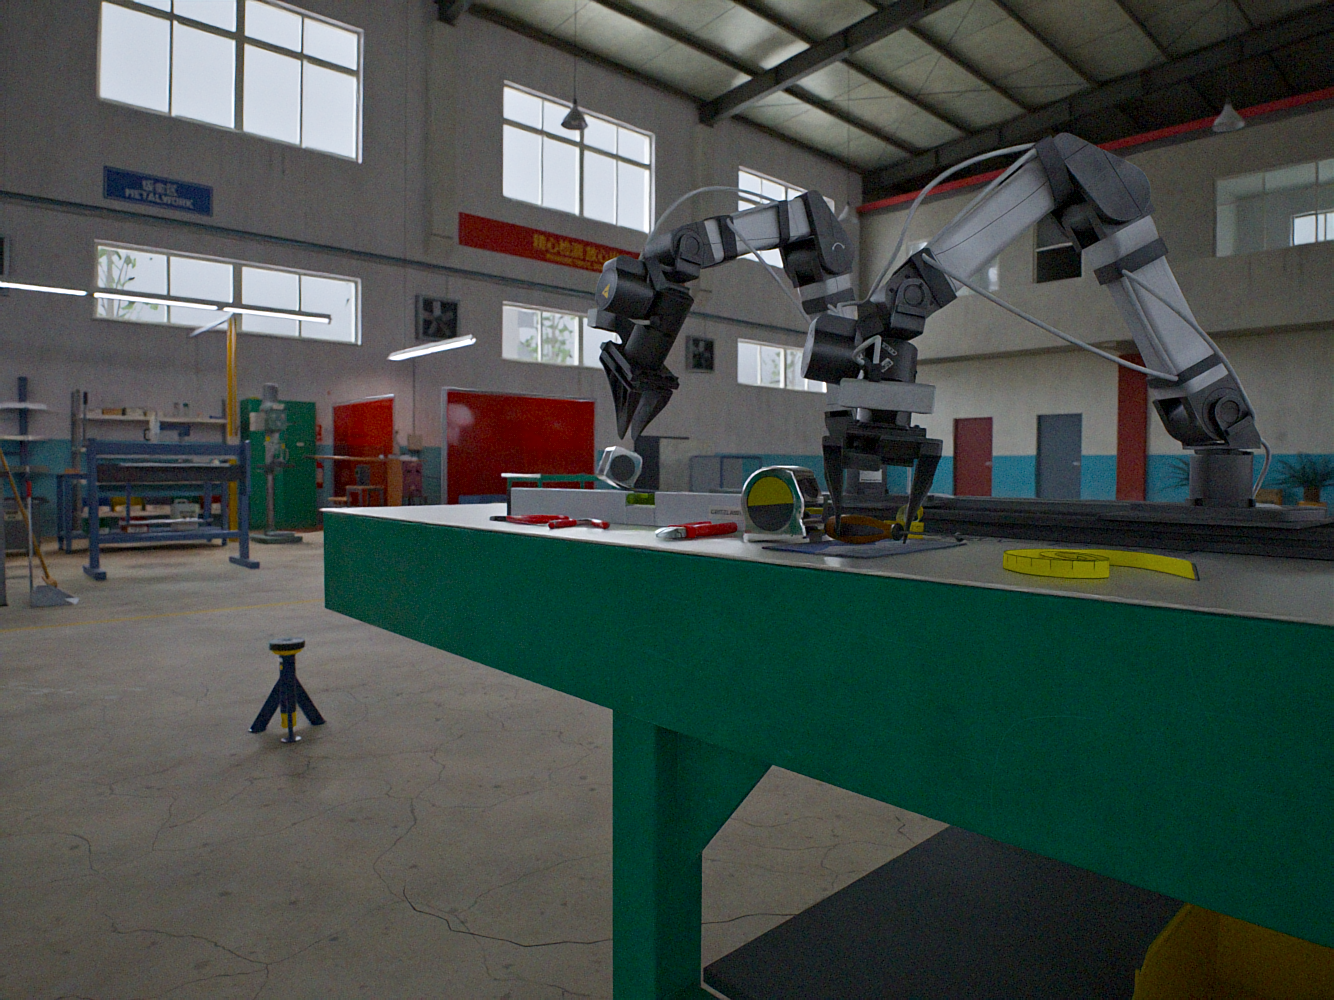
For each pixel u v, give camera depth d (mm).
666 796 958
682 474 9272
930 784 670
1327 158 14187
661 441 9044
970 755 644
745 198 18590
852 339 882
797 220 1167
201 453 6998
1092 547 915
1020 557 684
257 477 11230
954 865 1252
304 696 2780
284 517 11495
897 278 870
